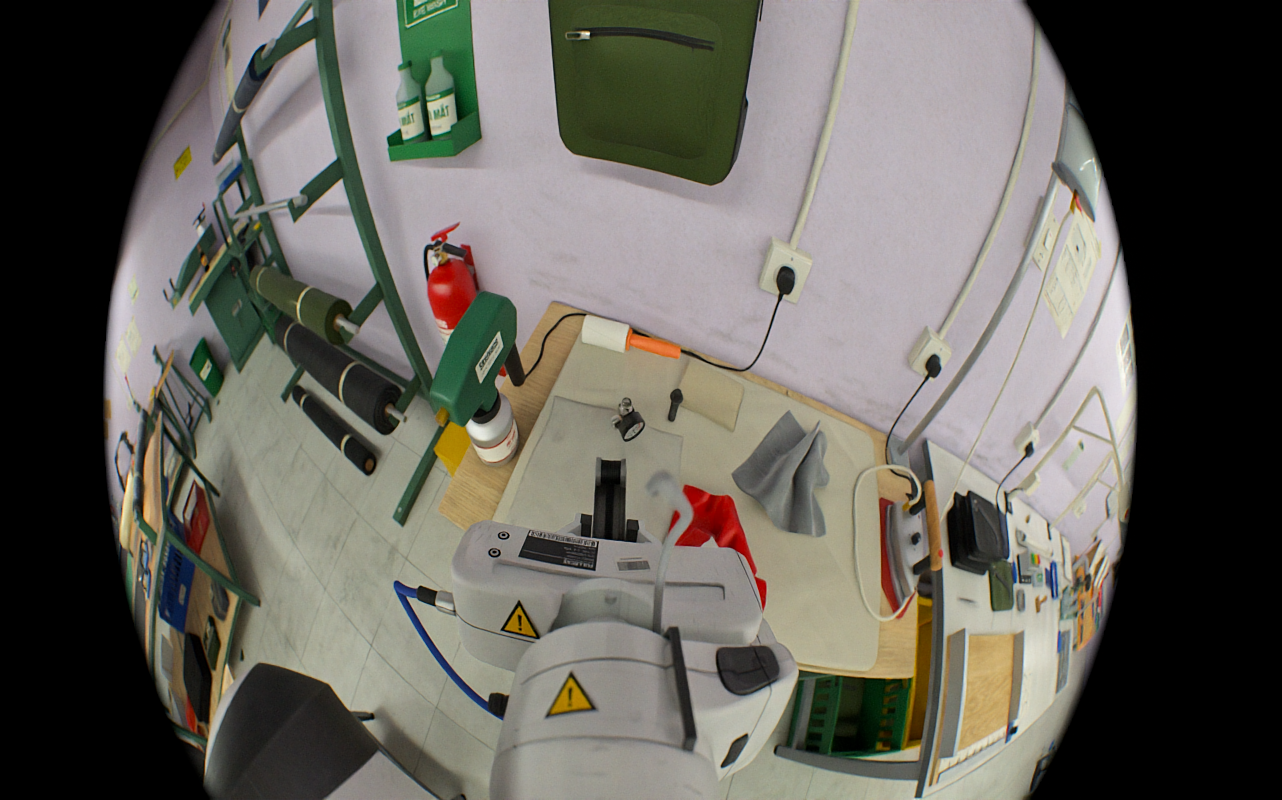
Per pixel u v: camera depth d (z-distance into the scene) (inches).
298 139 27.25
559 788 2.41
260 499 45.88
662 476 3.06
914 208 15.12
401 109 20.15
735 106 13.89
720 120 14.77
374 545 47.99
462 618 6.03
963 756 7.59
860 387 26.91
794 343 27.42
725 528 19.98
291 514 46.67
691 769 2.80
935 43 6.84
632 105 14.77
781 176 19.07
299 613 37.01
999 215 9.89
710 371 28.63
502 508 21.82
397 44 18.01
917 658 38.69
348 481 53.35
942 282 16.73
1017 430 17.52
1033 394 14.08
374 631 40.24
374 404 42.69
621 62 12.98
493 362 20.04
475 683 39.64
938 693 12.66
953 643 13.77
